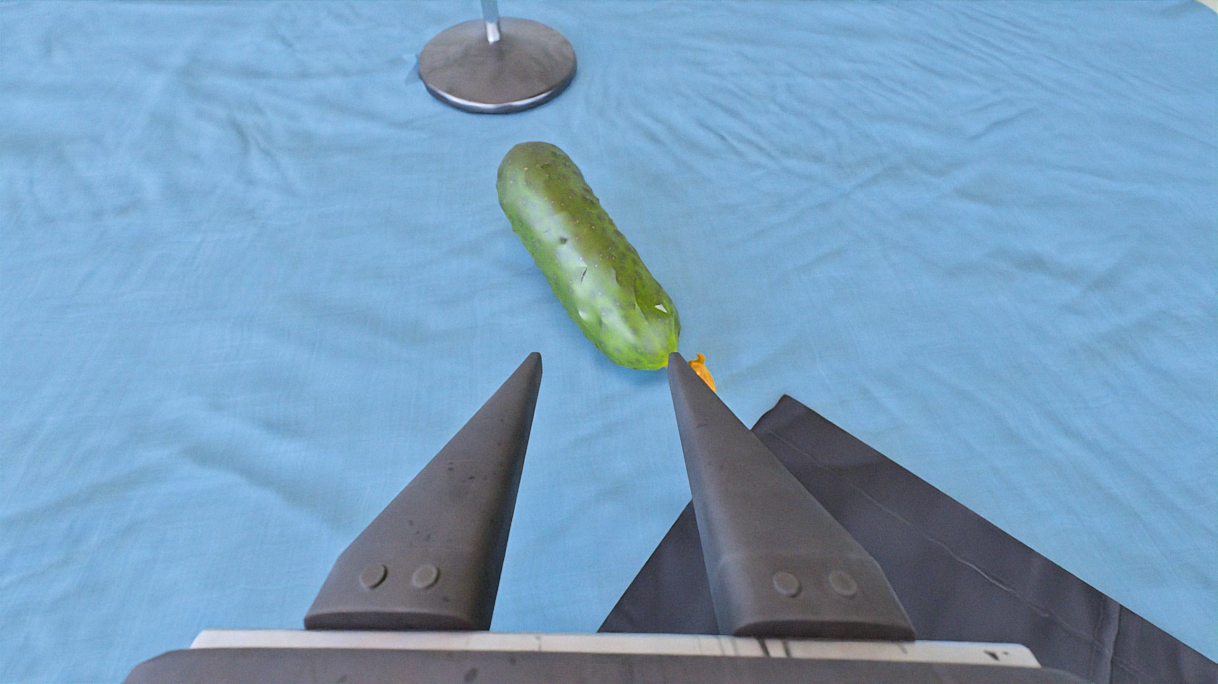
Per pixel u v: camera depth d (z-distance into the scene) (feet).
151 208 0.924
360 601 0.253
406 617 0.251
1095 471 0.687
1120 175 1.025
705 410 0.404
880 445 0.701
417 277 0.849
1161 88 1.198
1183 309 0.842
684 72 1.207
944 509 0.648
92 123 1.054
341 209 0.933
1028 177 1.018
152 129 1.034
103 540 0.617
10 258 0.854
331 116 1.086
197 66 1.164
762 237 0.915
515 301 0.825
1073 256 0.902
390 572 0.267
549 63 1.134
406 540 0.285
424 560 0.273
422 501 0.313
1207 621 0.593
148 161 0.979
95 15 1.289
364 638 0.252
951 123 1.113
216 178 0.968
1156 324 0.824
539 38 1.178
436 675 0.215
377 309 0.811
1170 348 0.799
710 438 0.370
